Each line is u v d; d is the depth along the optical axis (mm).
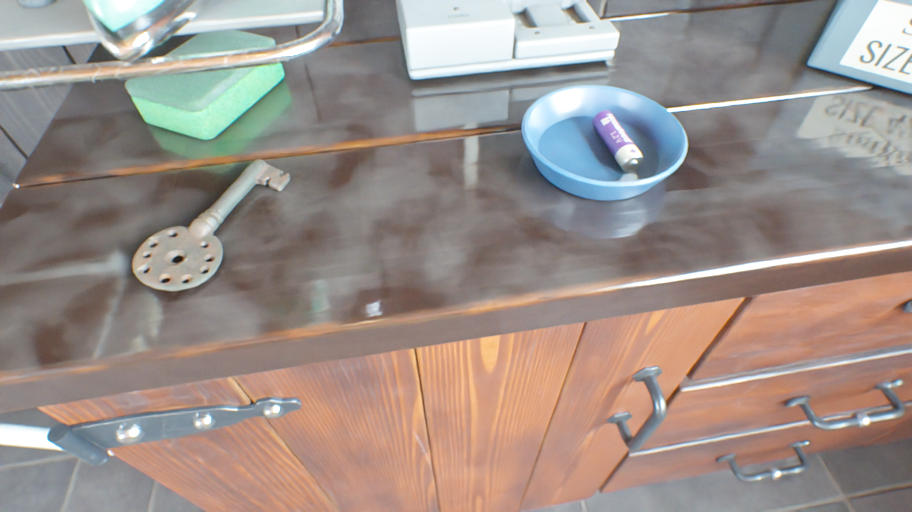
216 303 264
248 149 348
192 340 250
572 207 307
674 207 305
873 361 503
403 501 608
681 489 877
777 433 659
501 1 391
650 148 335
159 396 321
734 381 482
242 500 505
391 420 413
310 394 354
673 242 287
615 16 470
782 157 334
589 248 285
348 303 263
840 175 322
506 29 375
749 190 314
